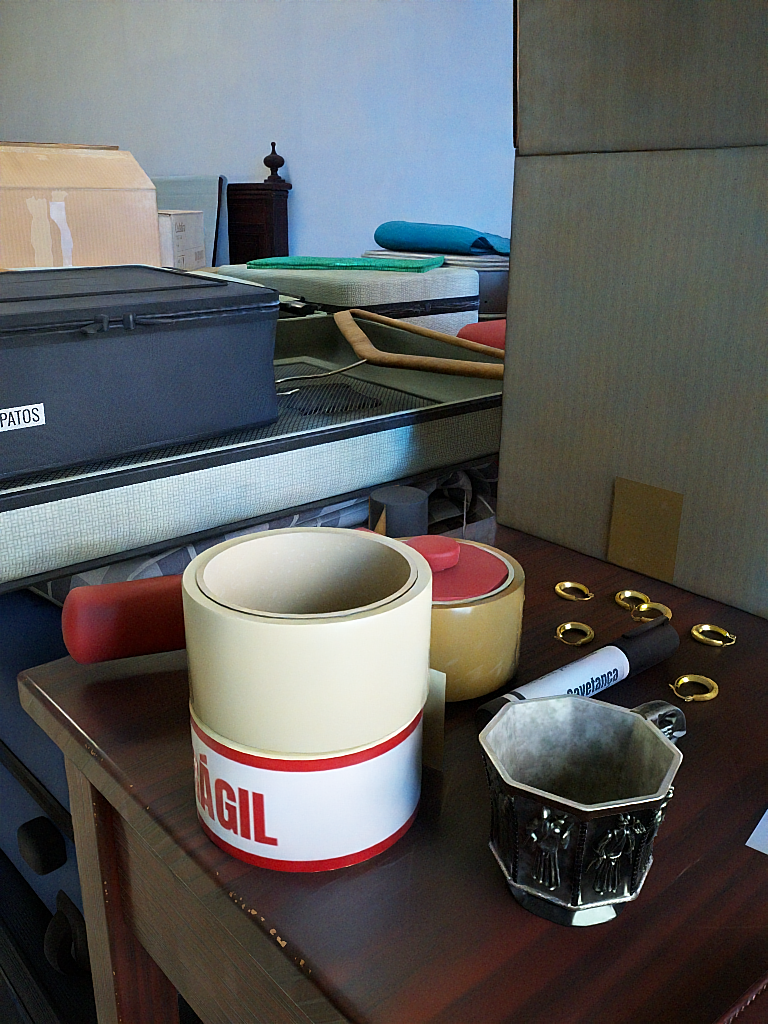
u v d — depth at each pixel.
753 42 0.440
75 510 0.570
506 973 0.274
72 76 4.354
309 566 0.368
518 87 0.562
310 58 3.033
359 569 0.363
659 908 0.299
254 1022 0.365
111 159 1.898
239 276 1.475
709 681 0.431
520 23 0.539
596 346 0.555
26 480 0.683
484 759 0.298
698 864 0.319
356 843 0.314
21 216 1.732
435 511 0.892
